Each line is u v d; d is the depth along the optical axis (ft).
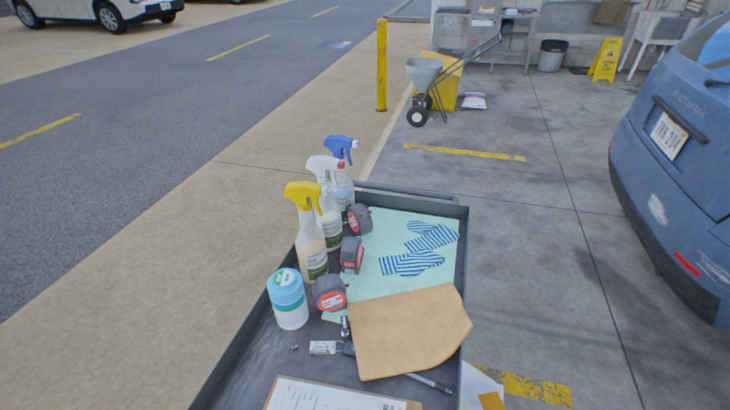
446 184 9.809
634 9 16.959
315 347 2.650
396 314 2.859
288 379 2.456
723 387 5.238
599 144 11.621
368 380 2.452
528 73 18.135
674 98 6.143
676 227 5.403
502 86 16.530
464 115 13.775
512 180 9.925
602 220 8.434
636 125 7.212
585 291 6.721
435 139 12.103
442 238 3.598
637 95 7.606
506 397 5.168
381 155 11.230
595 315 6.284
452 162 10.800
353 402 2.324
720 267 4.751
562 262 7.342
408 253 3.403
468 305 6.500
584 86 16.357
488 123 13.123
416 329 2.746
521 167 10.496
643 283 6.858
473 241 7.903
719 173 4.856
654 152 6.358
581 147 11.469
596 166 10.479
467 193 9.437
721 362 5.549
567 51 18.706
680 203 5.430
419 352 2.590
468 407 5.058
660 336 5.931
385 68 13.270
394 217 3.909
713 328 6.038
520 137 12.130
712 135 5.108
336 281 2.775
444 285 3.082
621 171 7.303
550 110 14.059
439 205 3.846
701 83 5.704
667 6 16.425
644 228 6.265
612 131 12.408
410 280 3.167
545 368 5.513
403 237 3.637
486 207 8.921
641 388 5.244
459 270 3.270
